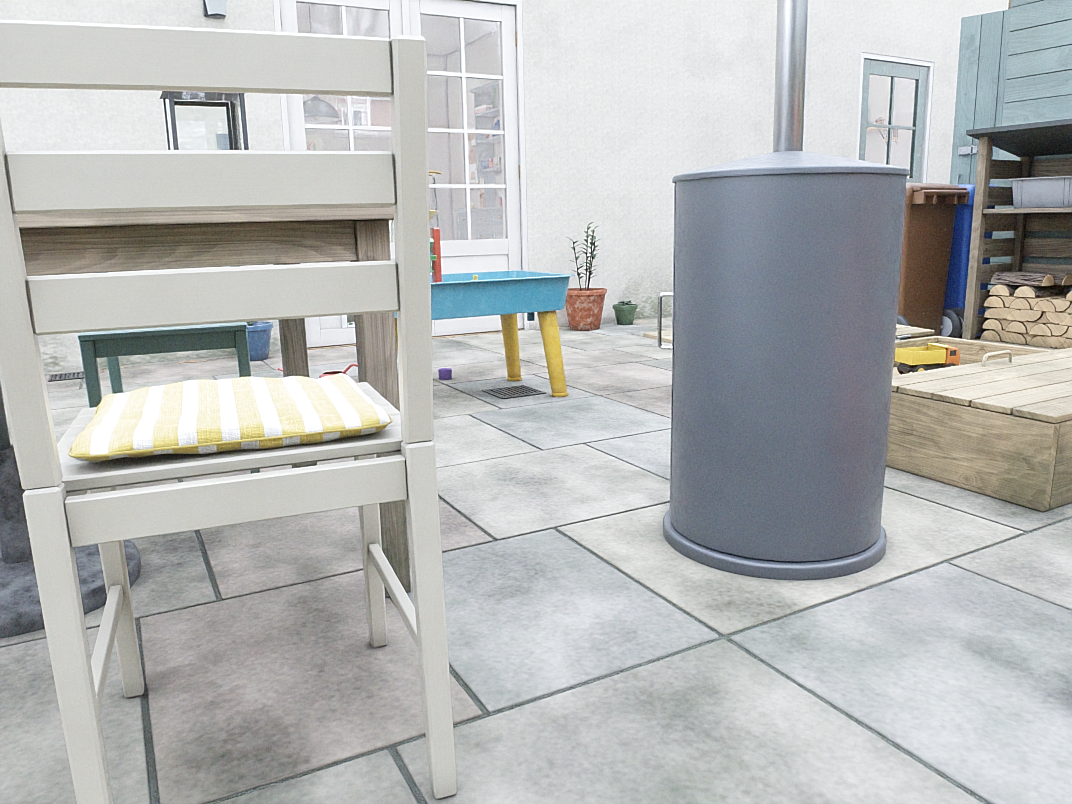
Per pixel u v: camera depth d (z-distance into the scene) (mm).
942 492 2059
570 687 1238
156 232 1246
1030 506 1922
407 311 864
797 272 1461
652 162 5723
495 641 1374
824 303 1470
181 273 775
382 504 1502
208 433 870
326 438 919
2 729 1140
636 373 3807
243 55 735
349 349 4785
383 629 1354
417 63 789
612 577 1615
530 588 1574
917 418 2176
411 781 1031
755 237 1474
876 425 1577
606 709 1172
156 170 738
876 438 1585
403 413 906
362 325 1425
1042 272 3841
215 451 880
